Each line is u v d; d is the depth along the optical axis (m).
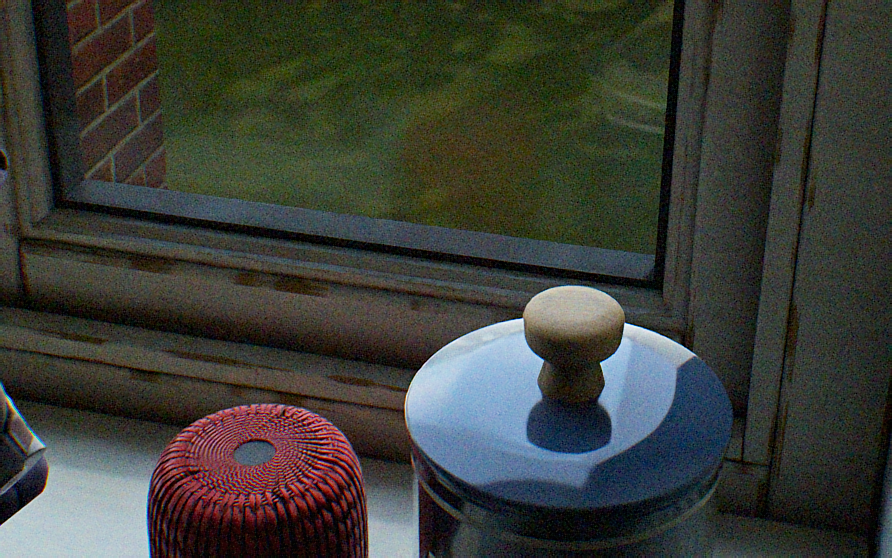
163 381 0.624
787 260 0.550
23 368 0.635
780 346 0.566
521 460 0.428
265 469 0.492
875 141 0.523
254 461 0.496
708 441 0.446
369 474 0.604
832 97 0.519
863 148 0.525
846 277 0.547
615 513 0.419
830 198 0.535
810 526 0.589
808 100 0.523
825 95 0.519
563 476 0.424
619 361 0.473
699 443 0.443
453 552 0.440
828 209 0.537
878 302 0.549
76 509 0.573
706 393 0.466
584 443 0.434
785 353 0.568
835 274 0.547
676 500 0.430
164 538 0.481
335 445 0.507
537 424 0.440
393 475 0.604
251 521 0.473
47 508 0.572
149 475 0.595
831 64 0.514
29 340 0.630
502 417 0.443
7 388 0.641
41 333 0.627
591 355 0.439
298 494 0.482
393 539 0.569
